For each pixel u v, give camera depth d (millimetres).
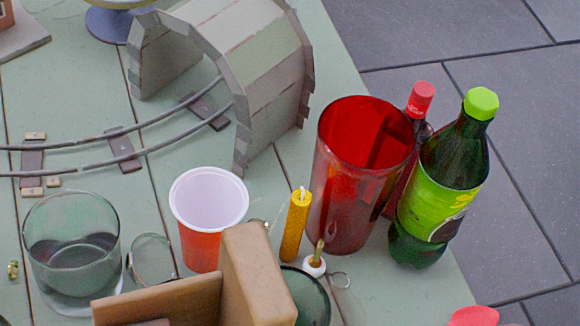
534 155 1742
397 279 752
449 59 1916
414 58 1894
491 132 1769
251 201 788
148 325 329
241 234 315
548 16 2085
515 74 1911
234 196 692
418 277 757
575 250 1585
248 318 301
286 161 827
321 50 947
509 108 1829
